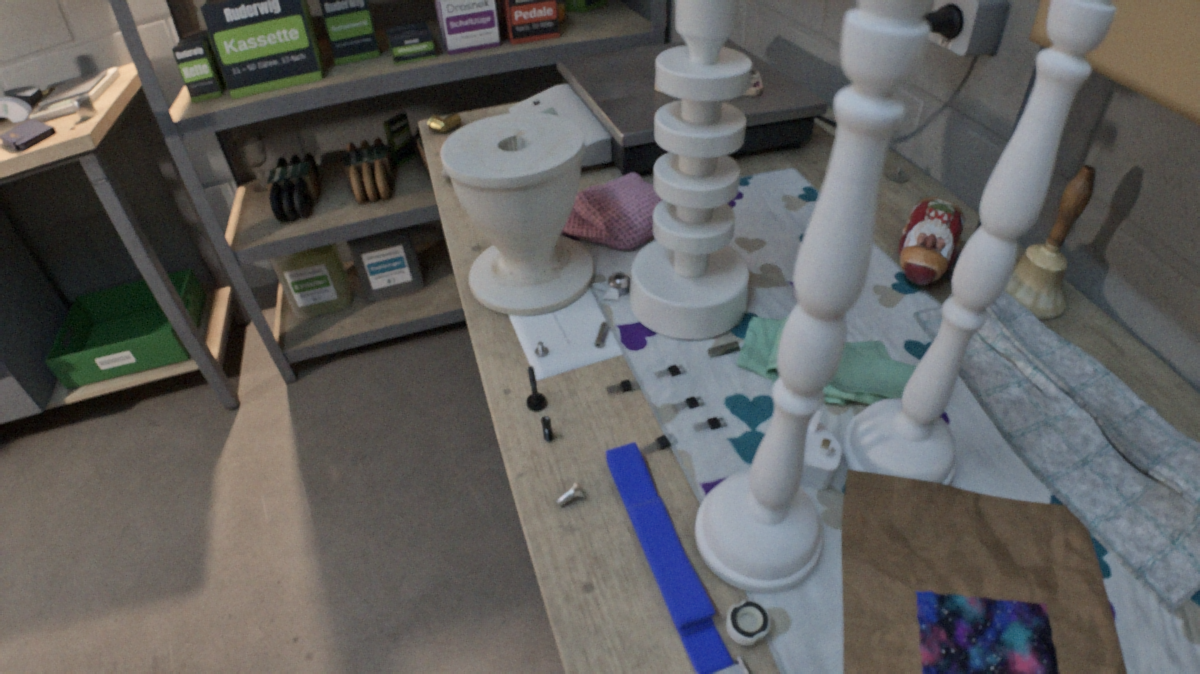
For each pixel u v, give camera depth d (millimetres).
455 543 1421
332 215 1589
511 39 1441
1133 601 385
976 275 351
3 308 1407
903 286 650
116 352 1550
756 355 573
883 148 231
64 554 1372
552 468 499
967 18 635
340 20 1356
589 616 409
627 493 470
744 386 555
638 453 487
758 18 1128
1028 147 296
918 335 595
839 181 244
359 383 1802
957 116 755
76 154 1153
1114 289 599
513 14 1401
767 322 602
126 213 1276
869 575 419
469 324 628
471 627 1274
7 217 1481
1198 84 338
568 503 475
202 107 1291
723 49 491
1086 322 602
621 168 813
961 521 441
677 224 559
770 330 596
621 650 392
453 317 1860
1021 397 526
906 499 445
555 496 480
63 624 1235
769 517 406
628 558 440
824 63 983
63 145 1091
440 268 1999
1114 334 588
